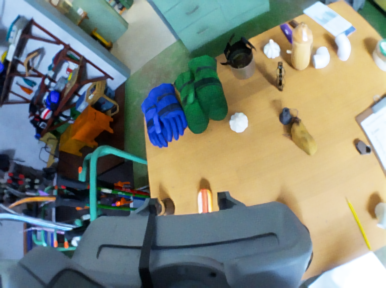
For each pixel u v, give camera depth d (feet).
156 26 8.204
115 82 8.008
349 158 1.095
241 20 5.122
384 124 0.935
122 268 0.298
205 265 0.271
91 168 1.665
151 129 2.198
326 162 1.206
